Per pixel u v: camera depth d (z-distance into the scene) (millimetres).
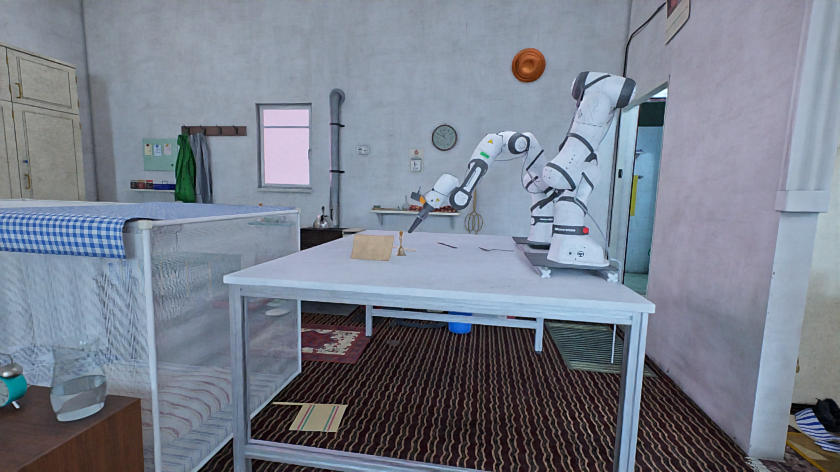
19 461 870
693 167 2153
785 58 1530
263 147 4033
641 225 4423
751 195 1679
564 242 1408
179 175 4018
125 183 4323
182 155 4004
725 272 1831
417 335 2871
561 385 2177
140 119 4200
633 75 3122
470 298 1089
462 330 2929
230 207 2110
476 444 1645
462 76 3566
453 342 2756
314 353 2498
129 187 4320
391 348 2621
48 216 1171
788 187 1475
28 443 929
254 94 3940
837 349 1903
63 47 4003
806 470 1552
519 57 3449
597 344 2792
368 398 1984
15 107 3128
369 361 2413
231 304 1224
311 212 3977
